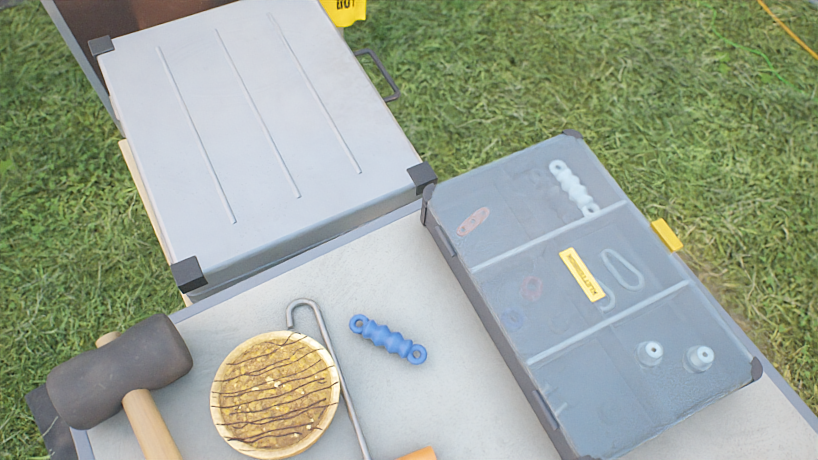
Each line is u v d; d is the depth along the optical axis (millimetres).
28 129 1479
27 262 1327
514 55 1667
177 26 794
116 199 1414
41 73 1575
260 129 716
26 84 1571
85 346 1240
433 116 1558
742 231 1411
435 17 1744
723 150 1550
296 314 532
